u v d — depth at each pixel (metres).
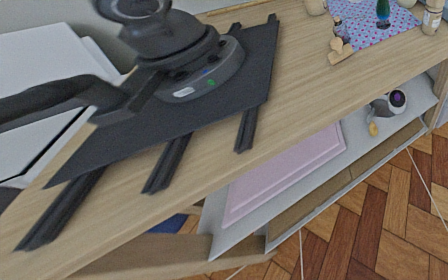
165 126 0.286
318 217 0.730
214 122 0.292
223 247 0.420
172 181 0.247
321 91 0.357
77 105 0.436
